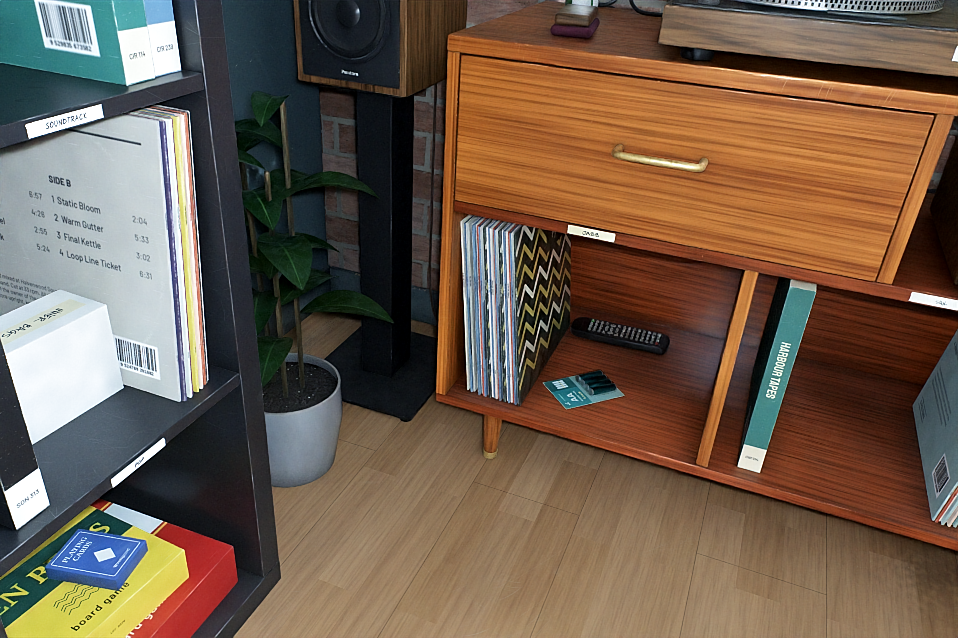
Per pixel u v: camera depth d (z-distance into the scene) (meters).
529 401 1.329
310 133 1.687
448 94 1.080
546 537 1.255
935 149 0.890
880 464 1.231
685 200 1.019
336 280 1.883
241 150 1.082
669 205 1.030
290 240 1.104
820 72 0.934
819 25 0.874
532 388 1.364
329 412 1.279
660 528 1.287
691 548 1.252
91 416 0.844
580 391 1.361
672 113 0.976
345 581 1.156
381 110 1.324
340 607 1.115
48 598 0.915
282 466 1.284
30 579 0.938
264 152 1.549
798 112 0.921
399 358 1.607
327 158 1.751
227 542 1.100
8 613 0.895
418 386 1.575
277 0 1.479
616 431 1.268
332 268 1.873
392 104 1.315
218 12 0.754
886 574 1.228
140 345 0.864
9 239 0.881
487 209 1.141
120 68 0.689
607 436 1.255
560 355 1.465
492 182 1.114
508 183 1.105
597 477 1.390
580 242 1.574
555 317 1.451
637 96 0.983
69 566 0.934
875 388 1.423
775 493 1.169
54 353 0.793
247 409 0.963
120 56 0.683
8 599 0.912
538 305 1.335
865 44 0.866
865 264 0.969
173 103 0.785
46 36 0.705
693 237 1.037
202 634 1.021
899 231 0.943
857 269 0.976
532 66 1.017
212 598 1.044
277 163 1.599
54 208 0.836
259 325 1.141
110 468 0.774
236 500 1.048
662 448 1.236
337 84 1.249
